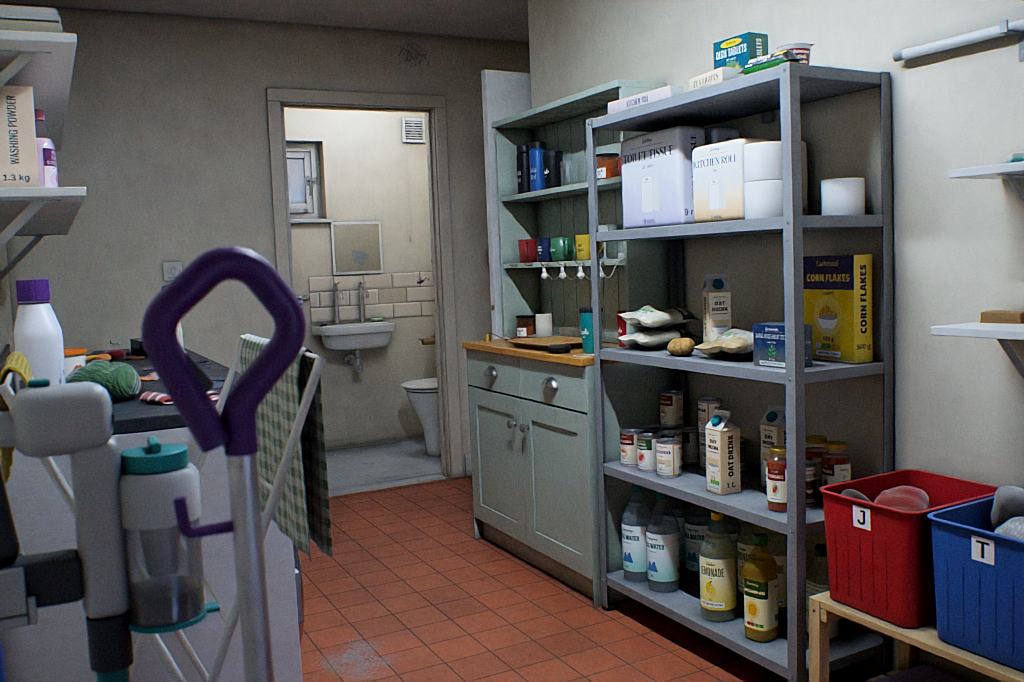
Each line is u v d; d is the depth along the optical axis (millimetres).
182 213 4280
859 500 2032
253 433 739
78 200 1867
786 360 2210
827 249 2532
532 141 3902
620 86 3000
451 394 4971
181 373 707
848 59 2411
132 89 4143
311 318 5826
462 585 3334
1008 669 1746
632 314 2889
